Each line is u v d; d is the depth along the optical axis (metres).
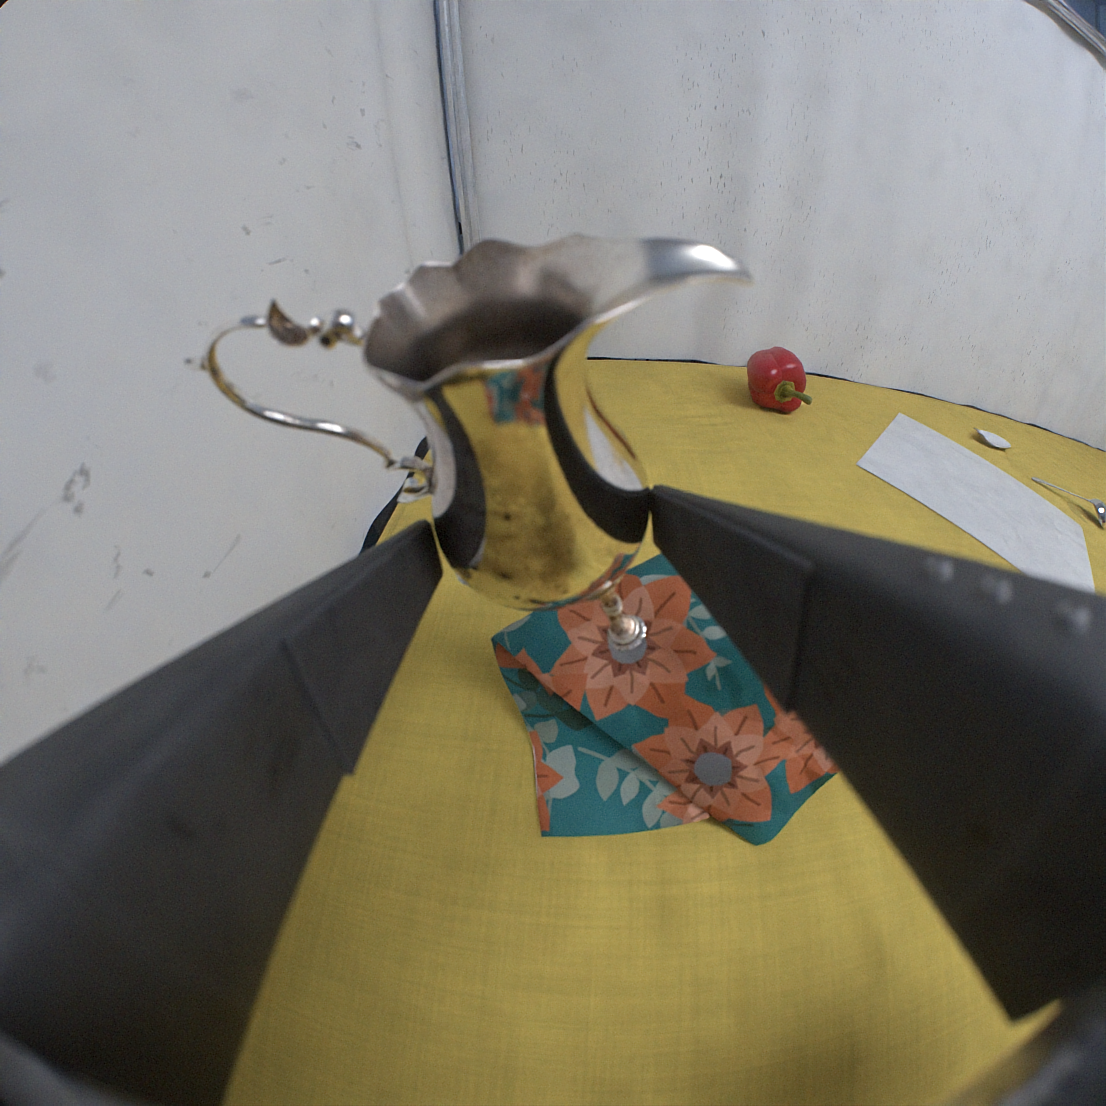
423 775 0.181
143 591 0.116
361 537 0.302
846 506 0.312
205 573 0.147
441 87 0.287
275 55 0.091
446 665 0.226
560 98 0.314
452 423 0.060
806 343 0.517
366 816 0.164
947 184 0.278
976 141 0.212
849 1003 0.086
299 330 0.056
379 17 0.148
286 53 0.095
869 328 0.471
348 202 0.214
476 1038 0.094
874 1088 0.051
